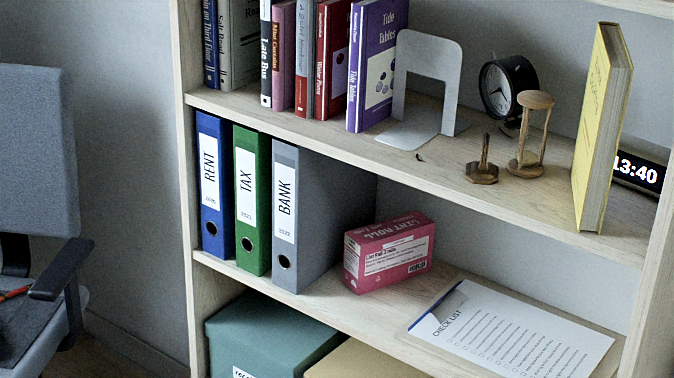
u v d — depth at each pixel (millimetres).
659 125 1402
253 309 1917
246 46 1630
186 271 1816
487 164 1382
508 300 1646
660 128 1403
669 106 1381
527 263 1656
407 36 1468
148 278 2467
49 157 2106
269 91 1557
